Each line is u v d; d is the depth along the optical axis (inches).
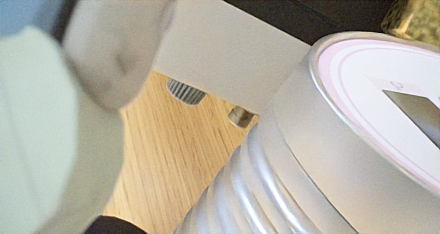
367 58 6.38
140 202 15.61
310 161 4.92
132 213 15.75
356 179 4.59
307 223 4.87
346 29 9.50
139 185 15.96
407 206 4.34
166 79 16.76
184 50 8.81
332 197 4.69
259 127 5.84
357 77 5.81
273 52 9.24
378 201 4.46
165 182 14.96
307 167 4.92
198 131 14.54
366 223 4.49
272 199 5.13
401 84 6.05
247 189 5.56
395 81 6.07
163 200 14.75
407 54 6.97
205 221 5.96
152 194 15.27
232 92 9.41
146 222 15.04
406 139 4.98
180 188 14.33
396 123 5.19
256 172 5.43
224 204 5.80
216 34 8.82
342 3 9.24
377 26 9.63
